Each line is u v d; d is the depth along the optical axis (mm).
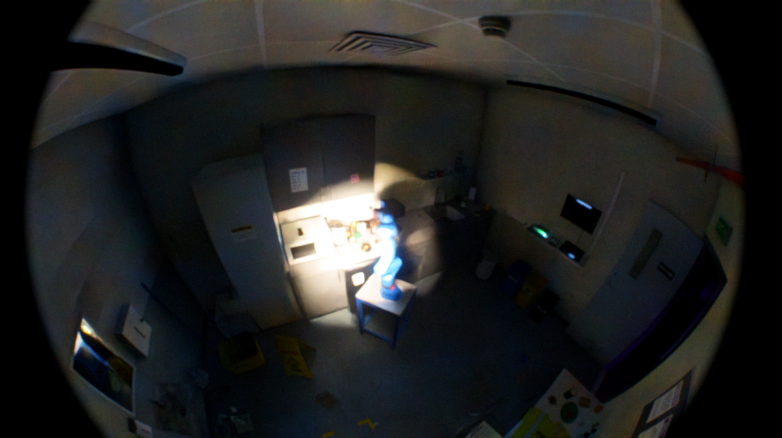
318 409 1479
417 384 1779
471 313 2562
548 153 2167
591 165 1689
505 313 2507
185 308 1703
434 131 2645
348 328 2377
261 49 799
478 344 2152
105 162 705
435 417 1443
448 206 3209
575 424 638
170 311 1288
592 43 314
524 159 2505
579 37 325
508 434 787
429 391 1701
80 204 414
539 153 2282
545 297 2409
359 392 1692
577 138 1768
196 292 1884
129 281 881
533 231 2370
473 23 516
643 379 451
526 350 1970
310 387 1680
